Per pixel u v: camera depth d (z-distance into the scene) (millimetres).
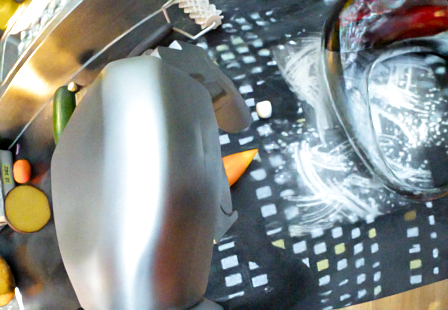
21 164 506
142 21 300
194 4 209
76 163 63
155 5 265
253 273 287
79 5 230
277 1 175
